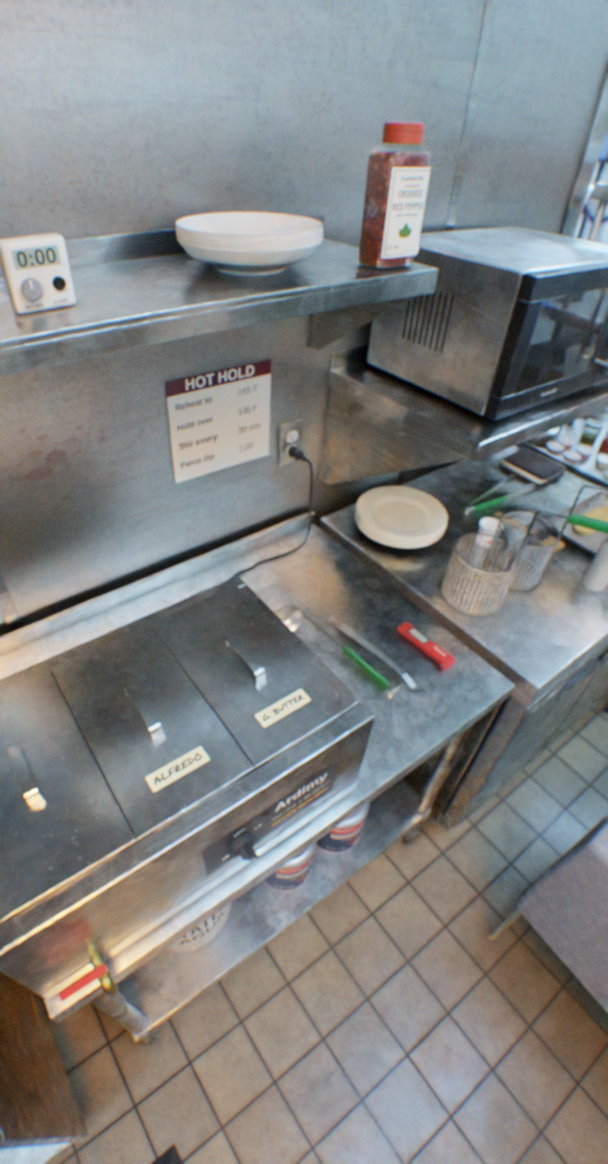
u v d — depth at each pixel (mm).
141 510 1217
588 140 1336
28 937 570
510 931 1554
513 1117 1237
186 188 878
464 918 1581
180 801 684
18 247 603
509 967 1483
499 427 1085
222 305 706
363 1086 1285
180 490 1249
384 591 1355
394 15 893
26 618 1199
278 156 932
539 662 1178
